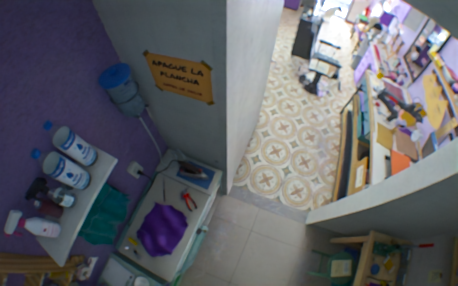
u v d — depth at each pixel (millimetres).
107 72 604
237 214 1974
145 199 1192
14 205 373
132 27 507
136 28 506
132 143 982
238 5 416
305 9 4087
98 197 681
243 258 1757
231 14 403
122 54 649
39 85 389
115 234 854
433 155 548
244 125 1457
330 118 2590
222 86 612
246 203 2031
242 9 453
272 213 1979
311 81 2876
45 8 292
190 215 1154
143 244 1022
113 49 621
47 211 450
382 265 1030
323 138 2427
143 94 872
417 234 999
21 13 231
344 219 1300
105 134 761
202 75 603
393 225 1030
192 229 1113
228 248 1805
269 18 900
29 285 376
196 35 468
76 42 455
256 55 940
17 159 373
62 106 502
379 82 1786
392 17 2183
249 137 2233
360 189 1477
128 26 507
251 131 2204
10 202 356
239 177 2170
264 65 1340
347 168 1949
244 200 2047
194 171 1250
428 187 542
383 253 1059
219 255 1770
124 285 917
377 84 1763
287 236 1859
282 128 2489
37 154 367
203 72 589
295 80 2939
